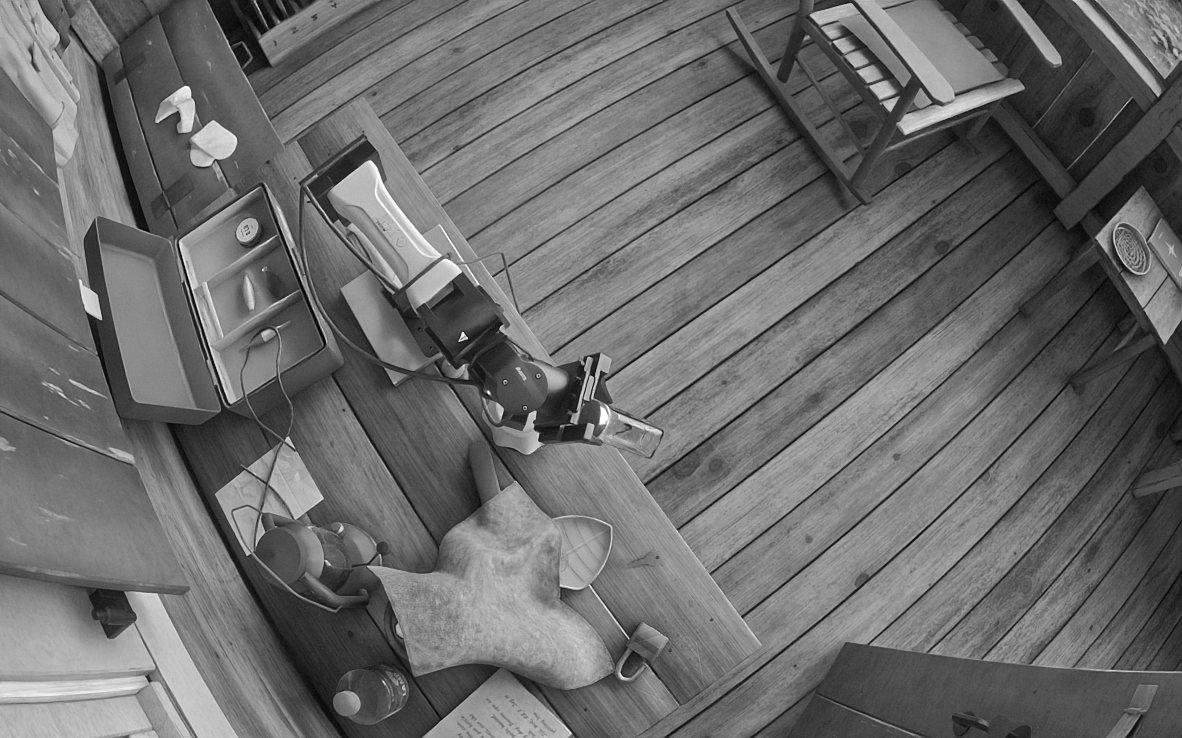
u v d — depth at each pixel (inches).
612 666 44.82
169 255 46.59
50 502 20.58
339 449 47.87
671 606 45.91
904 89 63.98
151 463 42.41
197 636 34.94
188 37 70.58
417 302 32.31
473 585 39.74
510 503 46.59
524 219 83.74
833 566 75.17
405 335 49.14
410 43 90.14
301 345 46.87
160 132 67.09
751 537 75.83
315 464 47.60
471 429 48.34
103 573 22.03
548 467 47.85
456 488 47.44
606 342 80.43
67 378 26.61
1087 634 72.97
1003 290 82.97
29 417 21.58
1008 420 79.11
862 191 82.23
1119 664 71.87
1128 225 63.57
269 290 47.51
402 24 91.04
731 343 80.63
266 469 47.43
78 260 44.54
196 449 47.64
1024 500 76.91
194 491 46.76
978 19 78.36
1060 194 83.54
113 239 42.11
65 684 20.24
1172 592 73.88
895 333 81.29
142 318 43.00
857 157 86.68
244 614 42.84
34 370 23.51
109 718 22.58
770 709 71.61
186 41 70.43
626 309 81.33
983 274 83.40
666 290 81.92
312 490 47.18
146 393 40.18
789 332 81.03
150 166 66.02
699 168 85.67
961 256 83.87
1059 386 80.22
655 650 44.46
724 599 46.04
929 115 68.79
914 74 60.49
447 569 42.36
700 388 79.41
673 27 91.04
